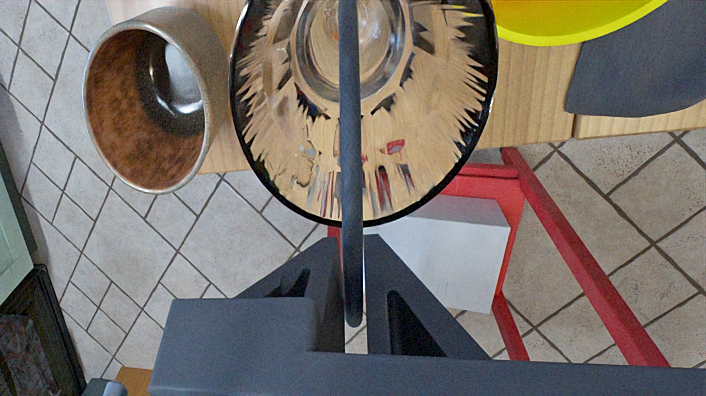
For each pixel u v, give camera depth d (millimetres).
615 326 592
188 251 1483
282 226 1321
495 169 937
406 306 98
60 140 1491
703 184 932
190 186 1379
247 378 71
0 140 1579
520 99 247
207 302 85
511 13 150
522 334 1195
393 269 104
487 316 1209
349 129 101
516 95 246
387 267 105
